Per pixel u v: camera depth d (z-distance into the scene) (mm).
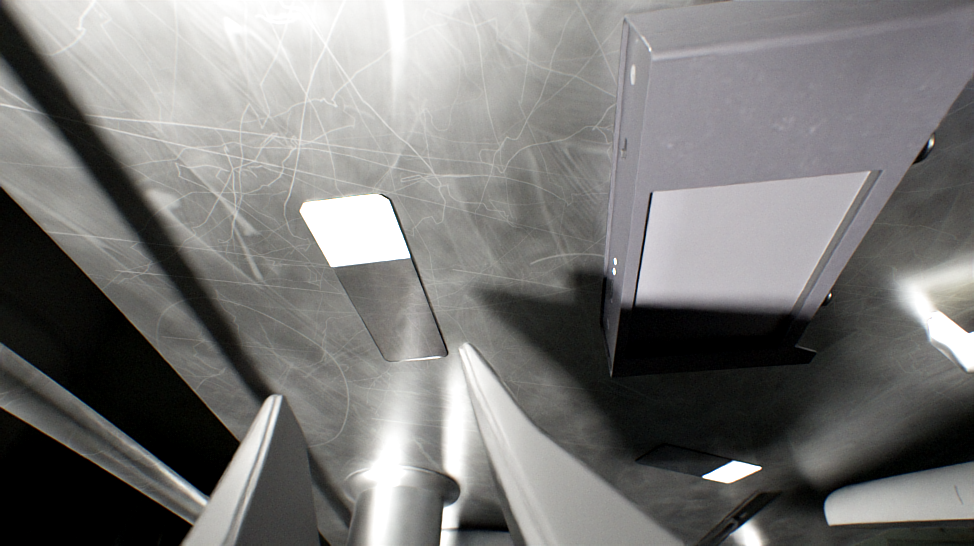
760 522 340
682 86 77
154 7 89
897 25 72
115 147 110
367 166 115
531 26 92
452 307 155
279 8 89
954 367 188
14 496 1986
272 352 172
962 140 113
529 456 61
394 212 125
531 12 90
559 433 226
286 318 158
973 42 74
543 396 199
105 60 96
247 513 60
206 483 2443
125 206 122
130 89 100
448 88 101
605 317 153
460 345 171
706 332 133
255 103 102
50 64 97
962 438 236
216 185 118
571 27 92
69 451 2109
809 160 88
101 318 1174
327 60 96
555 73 99
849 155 88
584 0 89
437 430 221
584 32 93
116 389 1739
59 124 106
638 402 205
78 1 88
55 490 2006
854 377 192
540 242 134
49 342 1030
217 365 178
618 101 103
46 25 91
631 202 101
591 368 184
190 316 156
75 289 1086
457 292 149
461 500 295
